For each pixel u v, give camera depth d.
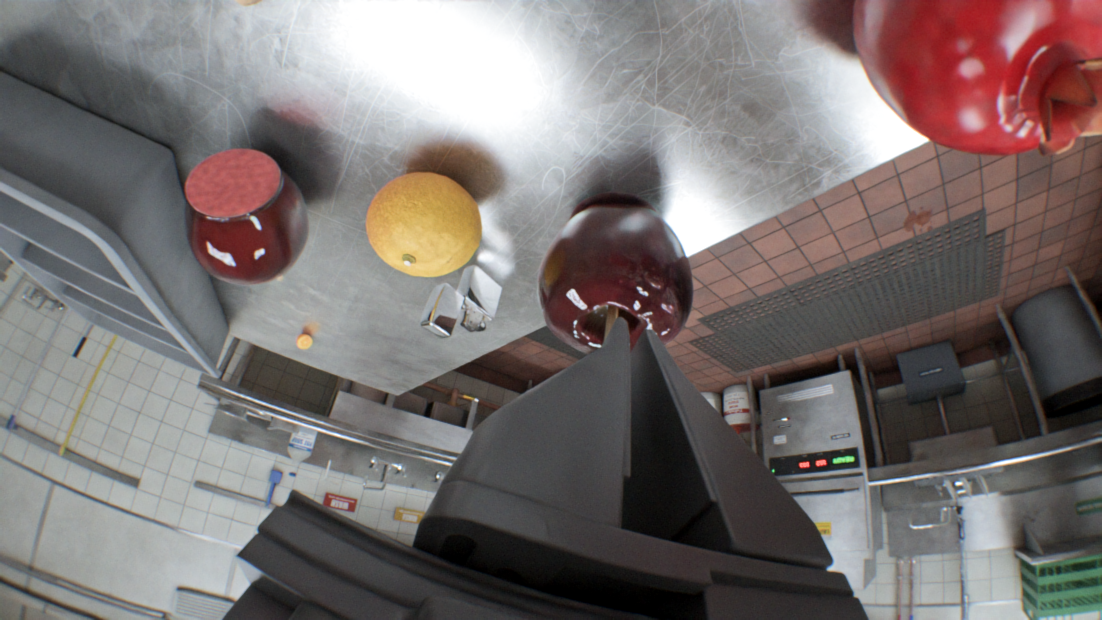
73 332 1.271
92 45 0.099
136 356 1.521
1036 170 0.632
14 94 0.091
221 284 0.388
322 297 0.380
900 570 1.499
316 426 1.566
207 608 1.249
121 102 0.142
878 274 1.340
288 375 2.127
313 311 0.420
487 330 0.398
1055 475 0.954
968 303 1.329
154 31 0.105
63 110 0.123
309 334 0.501
